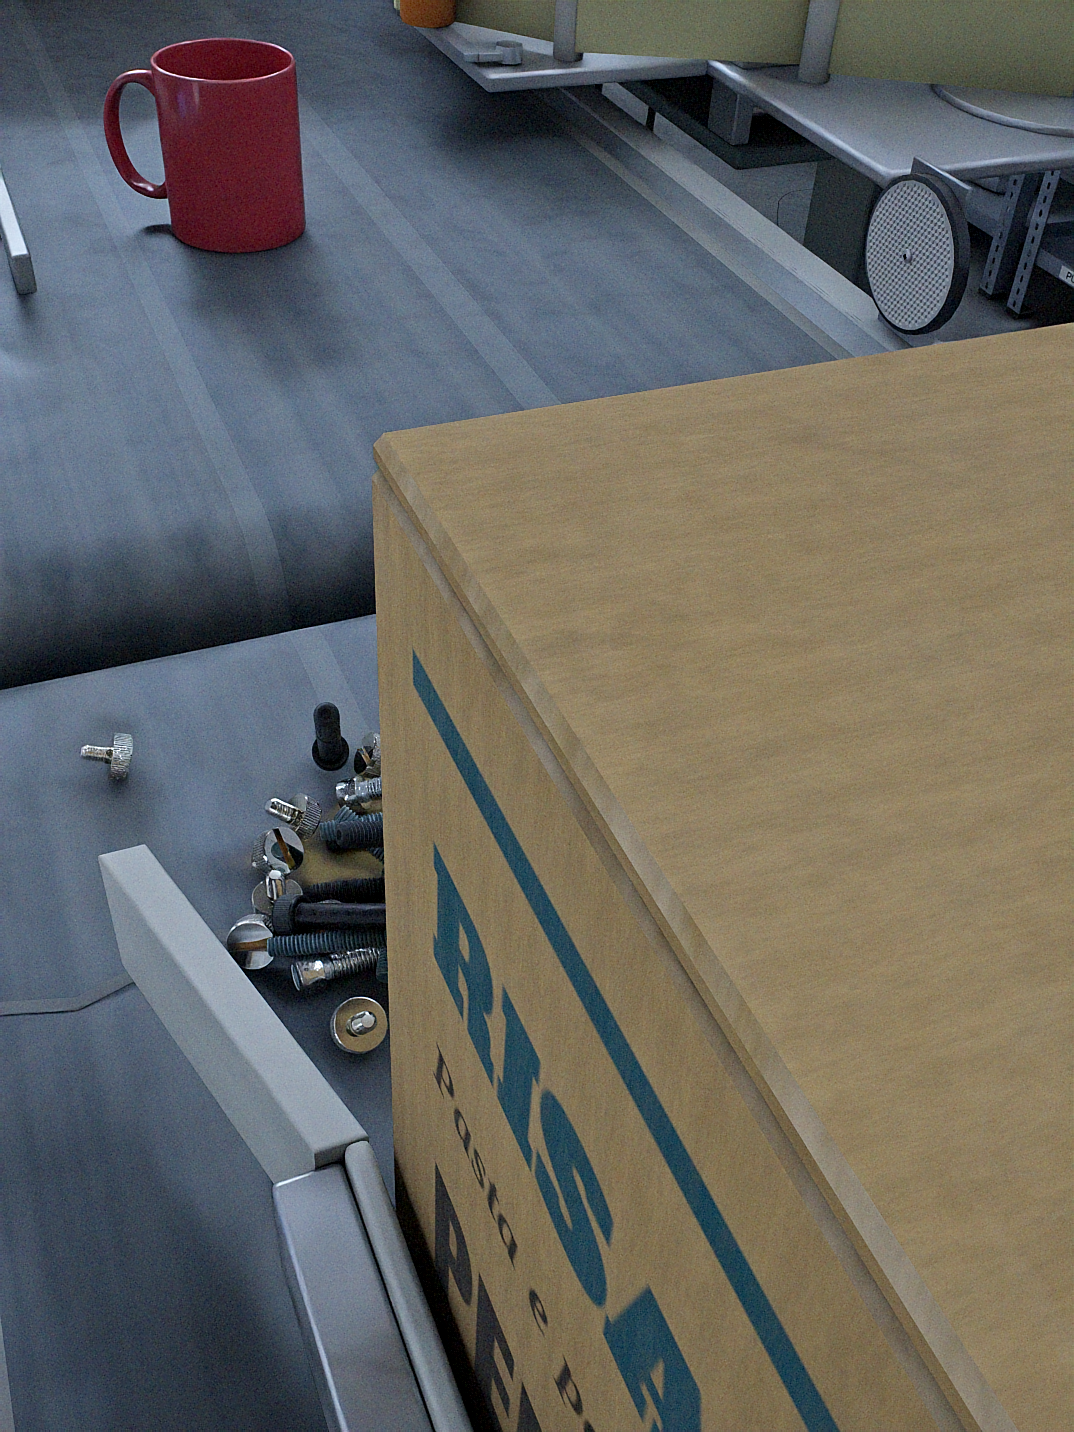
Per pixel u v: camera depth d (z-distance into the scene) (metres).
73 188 0.880
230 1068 0.320
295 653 0.538
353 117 1.006
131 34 1.131
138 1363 0.332
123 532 0.595
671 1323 0.144
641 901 0.129
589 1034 0.149
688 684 0.145
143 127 0.969
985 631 0.155
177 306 0.761
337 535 0.614
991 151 0.870
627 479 0.175
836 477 0.178
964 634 0.154
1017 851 0.129
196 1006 0.324
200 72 0.818
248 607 0.601
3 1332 0.336
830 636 0.153
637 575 0.159
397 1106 0.275
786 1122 0.108
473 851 0.177
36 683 0.532
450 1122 0.229
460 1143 0.225
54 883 0.444
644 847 0.127
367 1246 0.279
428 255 0.829
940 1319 0.095
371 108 1.023
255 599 0.601
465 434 0.182
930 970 0.118
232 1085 0.325
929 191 0.722
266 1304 0.345
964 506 0.174
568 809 0.139
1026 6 0.910
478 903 0.181
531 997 0.167
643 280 0.817
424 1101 0.247
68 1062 0.394
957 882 0.126
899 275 0.760
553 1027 0.161
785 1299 0.115
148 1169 0.371
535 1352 0.207
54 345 0.719
